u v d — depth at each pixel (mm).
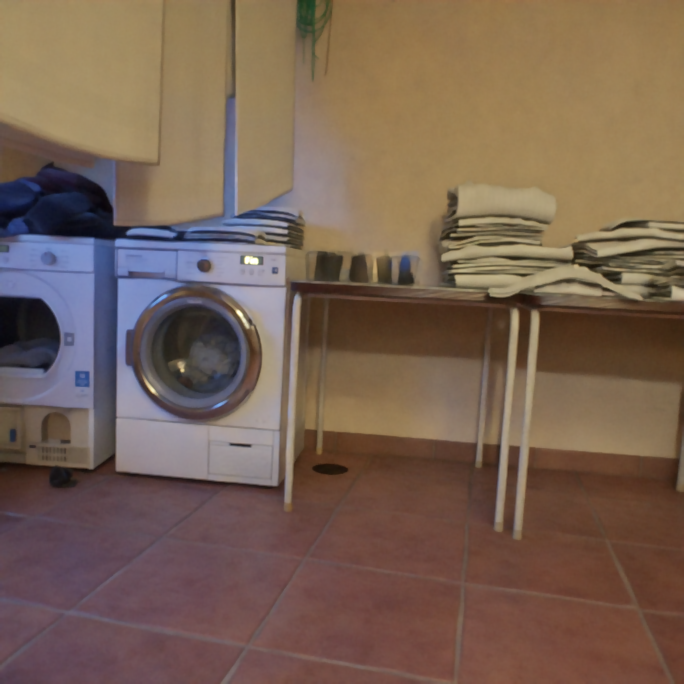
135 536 1808
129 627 1356
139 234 2161
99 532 1822
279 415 2193
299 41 2611
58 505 2012
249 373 2131
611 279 2166
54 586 1508
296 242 2696
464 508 2162
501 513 1967
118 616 1395
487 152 2566
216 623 1388
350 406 2740
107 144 1136
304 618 1426
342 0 2574
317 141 2643
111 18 1122
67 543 1740
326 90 2618
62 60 999
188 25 1640
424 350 2677
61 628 1338
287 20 2261
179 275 2163
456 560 1760
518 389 2647
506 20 2506
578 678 1257
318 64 2611
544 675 1261
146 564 1644
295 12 2331
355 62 2592
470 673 1257
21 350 2370
